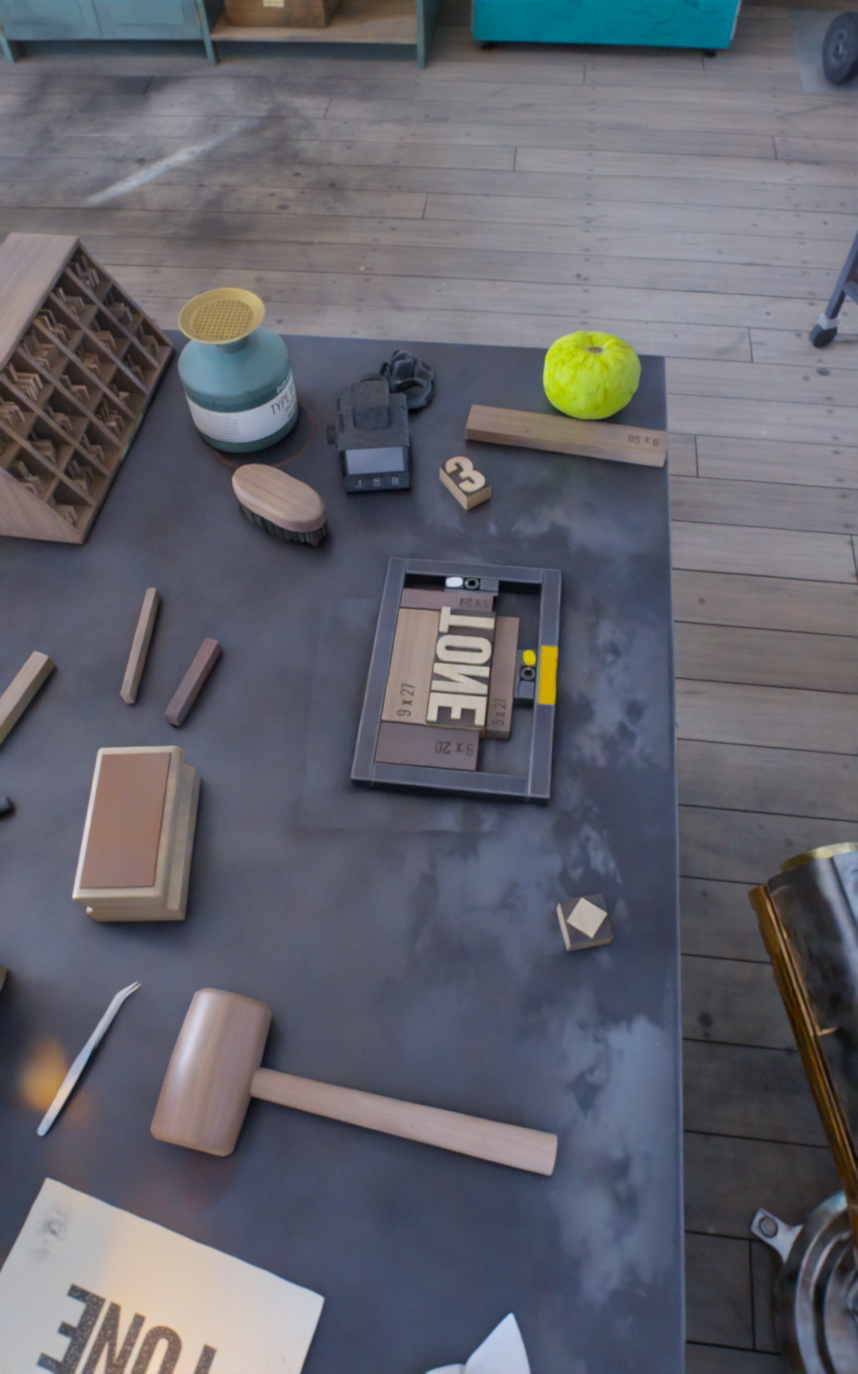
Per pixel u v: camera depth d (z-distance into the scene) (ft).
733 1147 4.633
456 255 8.490
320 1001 2.218
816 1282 4.129
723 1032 4.921
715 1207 4.499
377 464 2.981
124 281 8.466
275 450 3.171
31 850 2.441
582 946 2.244
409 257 8.496
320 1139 2.062
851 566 6.494
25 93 10.414
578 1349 1.845
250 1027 2.032
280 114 9.929
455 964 2.254
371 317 8.060
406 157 9.390
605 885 2.344
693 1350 4.205
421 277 8.337
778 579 6.454
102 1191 2.019
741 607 6.340
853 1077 3.745
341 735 2.590
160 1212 1.995
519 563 2.883
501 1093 2.100
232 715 2.634
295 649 2.743
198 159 9.512
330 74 10.358
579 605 2.793
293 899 2.351
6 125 10.043
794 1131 4.661
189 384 2.966
